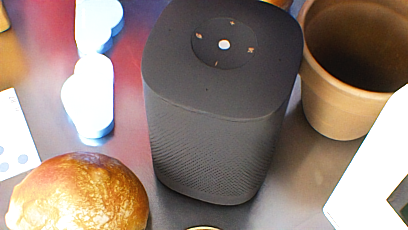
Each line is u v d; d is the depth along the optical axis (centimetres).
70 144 44.6
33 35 49.4
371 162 27.8
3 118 45.2
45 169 37.6
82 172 36.8
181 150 35.6
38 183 36.7
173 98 30.7
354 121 40.1
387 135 25.4
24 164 43.4
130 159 44.1
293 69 31.7
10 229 41.2
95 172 37.1
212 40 32.0
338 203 33.4
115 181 37.4
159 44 32.0
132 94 46.8
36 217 36.4
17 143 44.2
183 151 35.6
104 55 48.6
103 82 45.8
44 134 44.9
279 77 31.2
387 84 44.1
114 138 44.9
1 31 49.3
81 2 49.6
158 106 32.1
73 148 44.4
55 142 44.6
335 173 44.0
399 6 40.5
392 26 41.6
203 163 36.1
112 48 48.9
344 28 42.9
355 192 30.9
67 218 35.3
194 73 30.8
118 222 36.7
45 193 36.1
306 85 40.5
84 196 35.8
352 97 35.7
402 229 28.3
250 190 40.1
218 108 30.4
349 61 45.6
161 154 37.8
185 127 32.6
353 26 42.8
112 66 46.5
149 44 32.2
